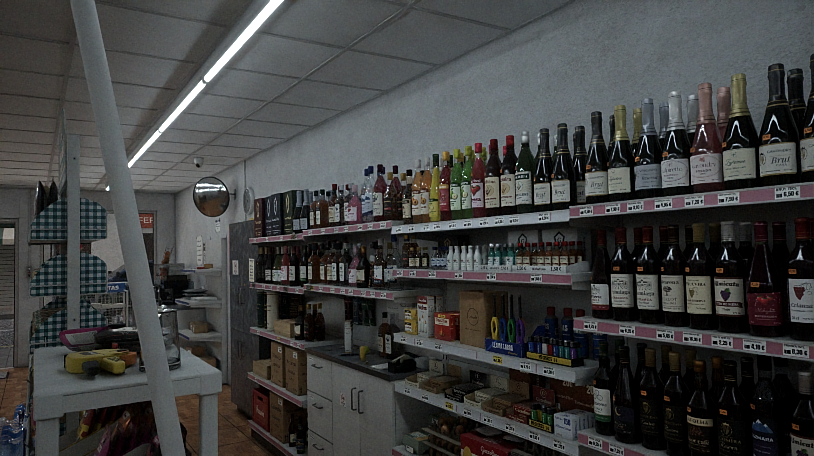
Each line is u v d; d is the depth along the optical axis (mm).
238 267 5684
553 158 2372
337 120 4508
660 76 2175
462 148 3180
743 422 1569
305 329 4118
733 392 1589
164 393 1143
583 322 1968
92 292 1987
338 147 4492
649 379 1806
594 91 2430
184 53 3068
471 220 2476
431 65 3333
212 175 7683
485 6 2559
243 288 5545
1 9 2508
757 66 1888
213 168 7106
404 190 3008
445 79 3315
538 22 2702
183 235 9215
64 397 1156
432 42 2983
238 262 5684
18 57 3092
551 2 2536
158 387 1139
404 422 3062
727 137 1591
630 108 2283
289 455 4173
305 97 3973
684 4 2098
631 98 2279
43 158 6175
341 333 4260
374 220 3250
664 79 2161
